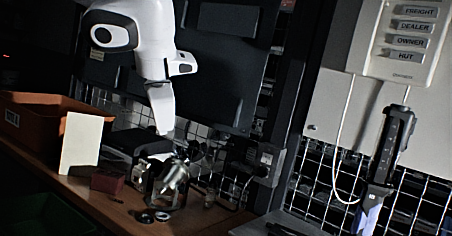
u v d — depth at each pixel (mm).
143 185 949
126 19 603
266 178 943
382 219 2249
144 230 753
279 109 964
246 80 1034
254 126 2914
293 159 955
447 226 985
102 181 891
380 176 671
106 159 1046
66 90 1621
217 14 1067
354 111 840
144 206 872
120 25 599
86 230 1385
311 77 921
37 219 1543
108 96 1770
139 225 770
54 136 1102
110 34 609
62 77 5440
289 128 953
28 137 1101
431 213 2482
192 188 1074
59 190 903
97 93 1711
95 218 808
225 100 1050
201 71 1138
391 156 662
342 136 857
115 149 1032
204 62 1130
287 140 965
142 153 1012
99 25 598
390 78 756
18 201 1459
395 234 2204
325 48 882
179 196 987
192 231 798
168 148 1112
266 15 994
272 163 932
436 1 704
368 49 746
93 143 963
